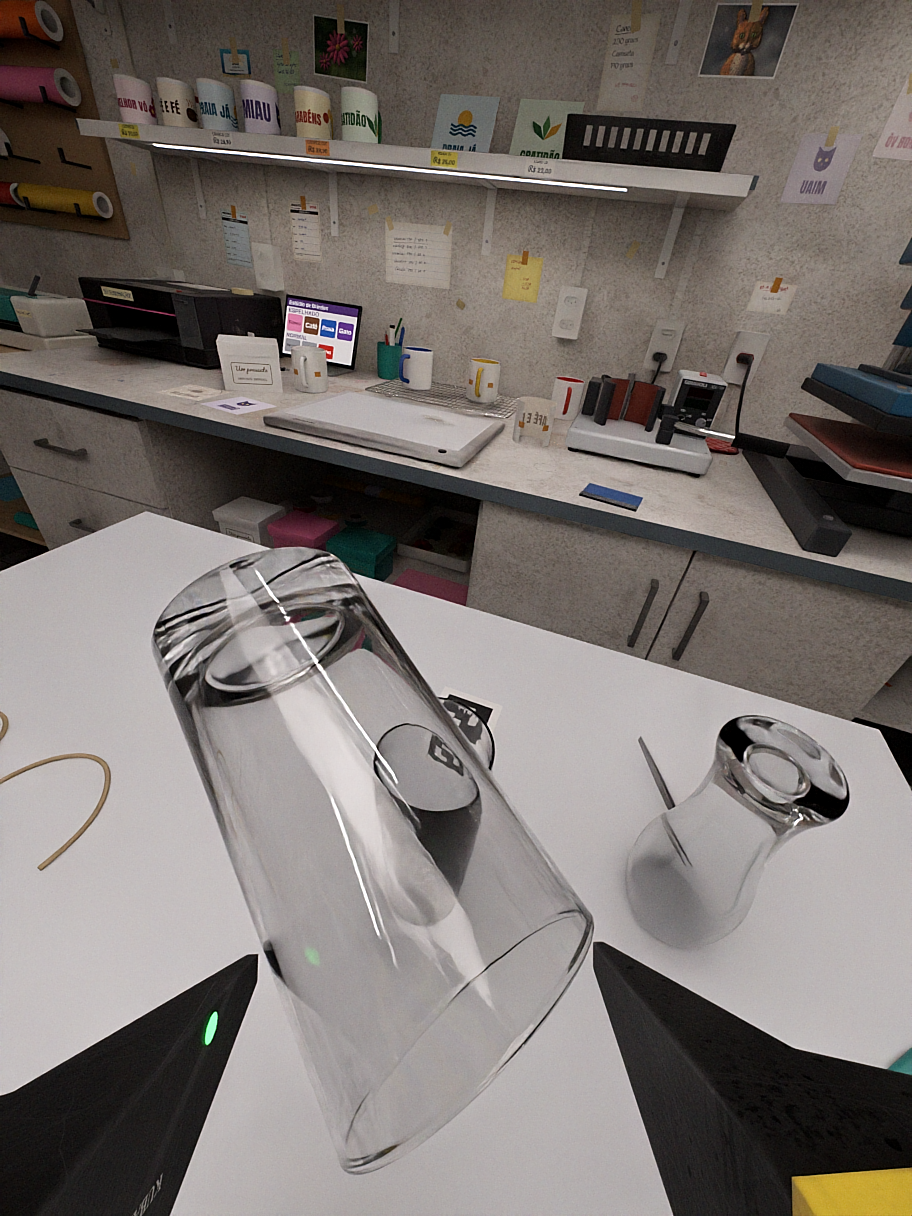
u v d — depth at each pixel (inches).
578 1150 10.39
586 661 24.21
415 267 51.18
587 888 14.99
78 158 55.70
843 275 41.00
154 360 49.44
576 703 21.66
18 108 54.84
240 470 51.59
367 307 55.03
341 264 53.44
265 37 44.87
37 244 64.36
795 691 32.86
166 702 19.04
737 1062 2.56
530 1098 10.97
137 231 58.94
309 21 43.26
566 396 46.02
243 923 13.15
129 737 17.53
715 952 13.91
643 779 18.65
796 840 17.23
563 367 51.84
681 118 39.10
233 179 52.31
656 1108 2.96
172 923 12.95
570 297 47.15
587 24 37.99
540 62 39.97
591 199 43.33
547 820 16.74
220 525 48.20
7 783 15.60
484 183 43.19
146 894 13.45
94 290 47.44
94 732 17.54
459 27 40.39
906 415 24.01
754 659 32.55
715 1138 2.35
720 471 39.75
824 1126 2.14
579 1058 11.64
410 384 48.77
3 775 15.80
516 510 32.27
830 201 38.89
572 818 16.92
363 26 42.26
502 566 35.05
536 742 19.54
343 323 51.62
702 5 35.66
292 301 52.61
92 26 48.85
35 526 61.01
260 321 52.98
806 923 14.88
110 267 62.73
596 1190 9.96
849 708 32.24
